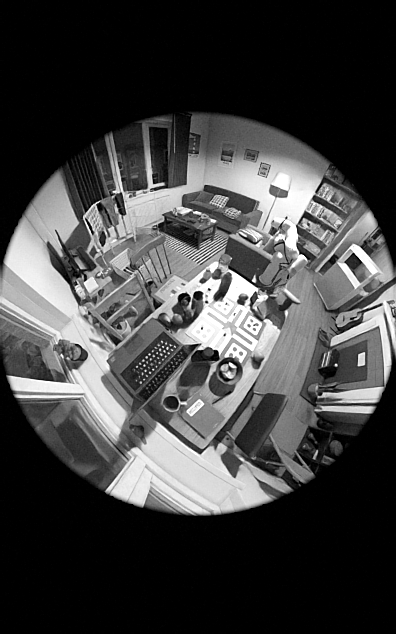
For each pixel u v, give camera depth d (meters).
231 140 1.634
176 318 0.786
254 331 0.849
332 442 0.709
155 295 1.277
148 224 2.622
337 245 1.837
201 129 1.540
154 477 0.340
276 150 1.389
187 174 2.302
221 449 0.877
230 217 2.389
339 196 1.276
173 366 0.439
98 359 0.634
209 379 0.695
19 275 0.336
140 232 2.205
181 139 1.440
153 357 0.590
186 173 2.160
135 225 2.315
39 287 0.488
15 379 0.198
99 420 0.437
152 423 0.519
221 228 2.897
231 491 0.359
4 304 0.288
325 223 1.760
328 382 1.256
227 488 0.368
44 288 0.548
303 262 0.678
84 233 1.670
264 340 0.827
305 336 1.699
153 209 2.354
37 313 0.484
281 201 2.083
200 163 2.255
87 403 0.464
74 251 1.550
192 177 2.455
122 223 2.061
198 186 2.797
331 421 1.035
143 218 2.341
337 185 1.183
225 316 0.885
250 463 0.855
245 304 0.949
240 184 2.334
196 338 0.800
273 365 1.477
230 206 2.651
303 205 1.845
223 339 0.809
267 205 2.342
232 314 0.897
